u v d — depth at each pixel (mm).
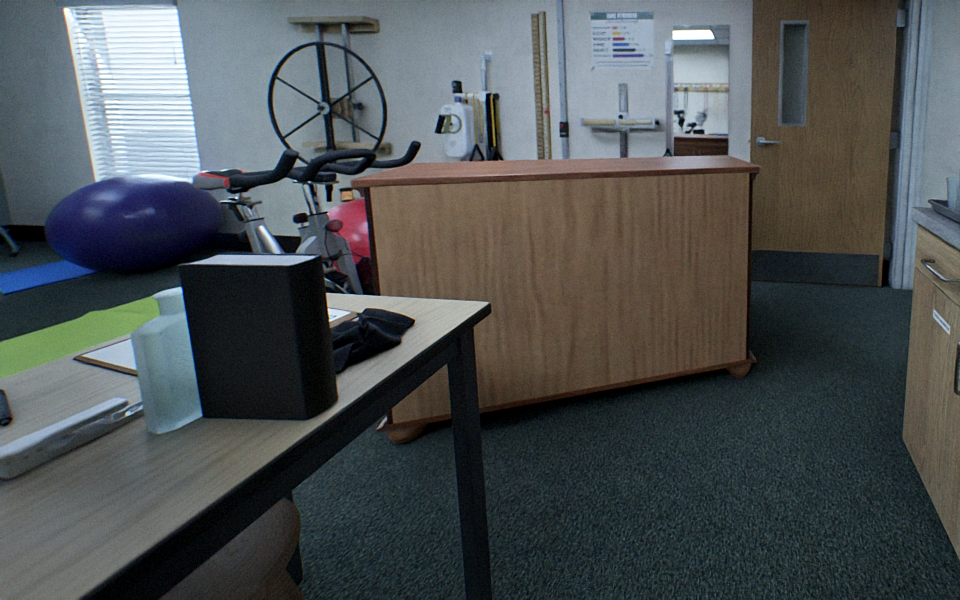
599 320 1473
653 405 1530
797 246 2600
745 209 1591
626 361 1522
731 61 2636
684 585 947
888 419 1469
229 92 3026
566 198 1389
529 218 1361
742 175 1570
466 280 1327
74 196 2499
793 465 1273
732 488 1193
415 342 693
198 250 2927
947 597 927
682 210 1516
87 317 2132
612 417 1468
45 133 3234
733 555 1012
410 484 1198
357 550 1017
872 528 1081
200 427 504
